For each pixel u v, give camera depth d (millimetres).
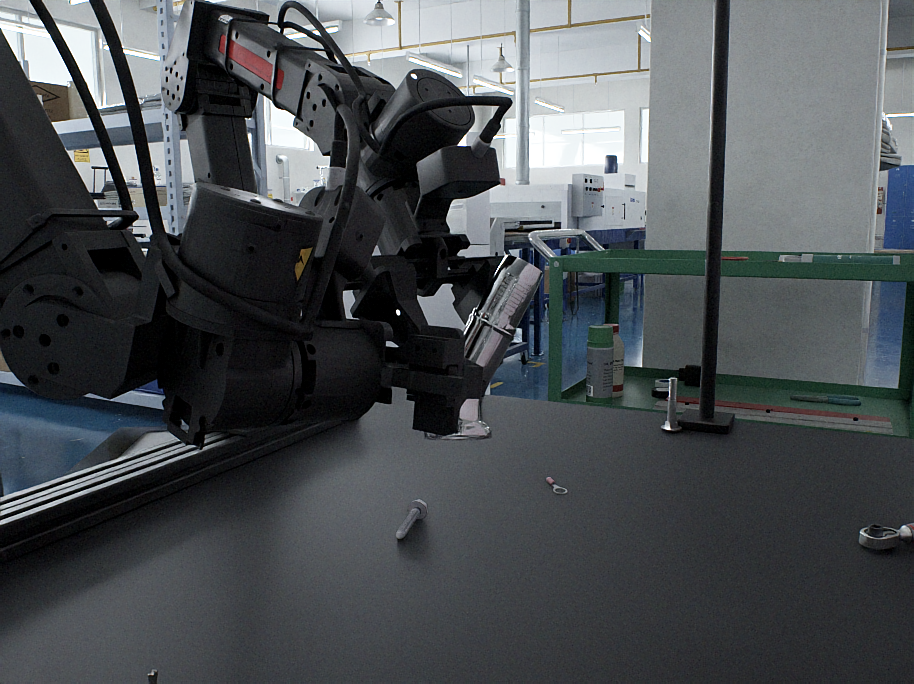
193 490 716
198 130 780
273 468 779
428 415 432
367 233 410
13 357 351
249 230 329
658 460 792
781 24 1991
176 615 487
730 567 547
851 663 425
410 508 644
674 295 2232
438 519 644
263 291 339
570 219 7489
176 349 357
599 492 703
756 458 794
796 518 634
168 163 3335
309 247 352
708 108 2111
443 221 576
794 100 2004
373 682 416
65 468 3011
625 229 9254
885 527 580
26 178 344
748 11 2024
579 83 14435
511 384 4477
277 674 423
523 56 7970
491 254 4394
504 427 924
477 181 517
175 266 330
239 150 793
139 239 8236
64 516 610
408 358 424
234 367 342
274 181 11219
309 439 881
